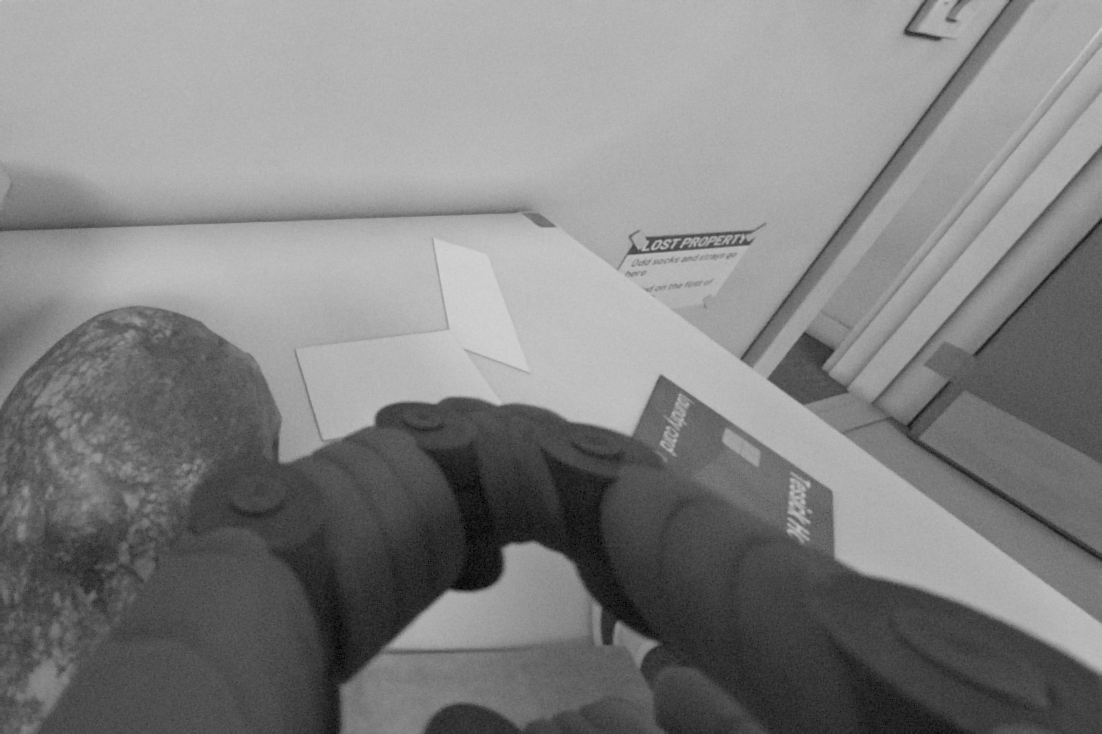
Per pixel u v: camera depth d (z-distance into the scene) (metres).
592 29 0.312
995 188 0.907
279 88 0.262
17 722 0.081
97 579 0.092
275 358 0.188
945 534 0.160
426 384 0.186
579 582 0.131
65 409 0.117
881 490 0.172
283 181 0.286
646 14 0.321
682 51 0.345
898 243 1.098
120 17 0.224
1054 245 0.839
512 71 0.306
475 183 0.334
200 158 0.264
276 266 0.244
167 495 0.104
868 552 0.150
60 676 0.084
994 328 0.879
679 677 0.058
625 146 0.367
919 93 0.468
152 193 0.263
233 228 0.272
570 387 0.197
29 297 0.199
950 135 0.488
